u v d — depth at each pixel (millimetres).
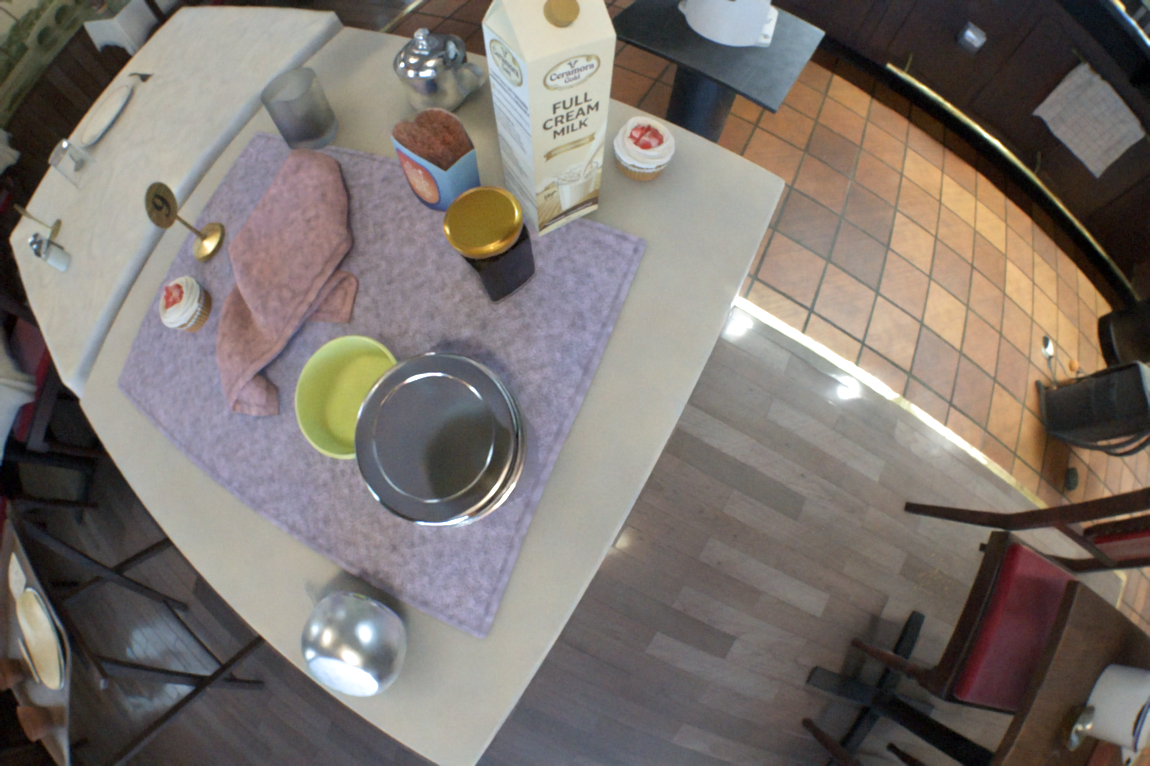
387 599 369
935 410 1176
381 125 500
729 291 445
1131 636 311
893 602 1036
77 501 949
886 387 1191
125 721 825
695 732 959
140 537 1035
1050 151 1132
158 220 355
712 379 1193
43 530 450
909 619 1010
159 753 812
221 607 1003
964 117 1260
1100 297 1318
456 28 1550
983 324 1252
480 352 423
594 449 407
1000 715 891
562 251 449
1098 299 1314
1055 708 303
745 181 480
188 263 450
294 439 400
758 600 1051
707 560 1079
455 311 433
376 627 305
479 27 1548
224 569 367
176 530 373
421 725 338
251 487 386
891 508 1105
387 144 491
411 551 378
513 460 252
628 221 463
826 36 1495
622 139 441
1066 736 266
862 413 1173
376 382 261
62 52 1069
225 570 367
